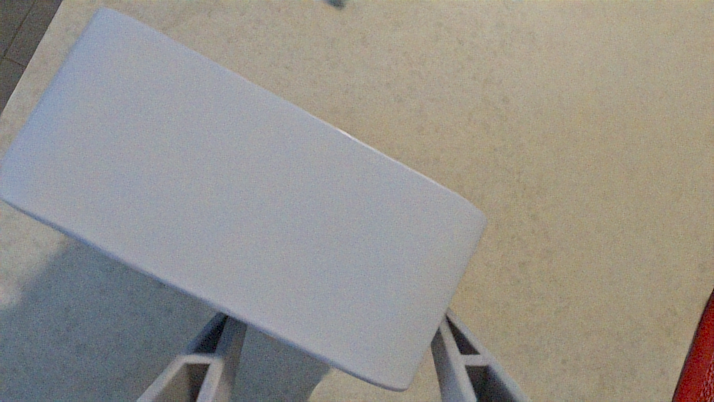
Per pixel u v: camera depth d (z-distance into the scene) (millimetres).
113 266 203
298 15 222
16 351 195
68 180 98
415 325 109
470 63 233
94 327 200
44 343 197
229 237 102
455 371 108
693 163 249
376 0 228
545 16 241
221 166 103
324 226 106
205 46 215
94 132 100
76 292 200
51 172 98
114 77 101
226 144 104
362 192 107
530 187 234
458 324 125
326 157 107
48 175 98
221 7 217
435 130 228
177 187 102
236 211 103
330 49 223
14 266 197
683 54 252
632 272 239
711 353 237
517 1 240
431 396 220
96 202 99
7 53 1044
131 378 201
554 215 235
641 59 248
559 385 229
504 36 237
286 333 103
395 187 109
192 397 110
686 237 245
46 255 199
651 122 247
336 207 106
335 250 106
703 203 248
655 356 238
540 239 233
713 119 253
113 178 100
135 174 100
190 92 103
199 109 103
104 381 199
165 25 213
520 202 233
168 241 101
